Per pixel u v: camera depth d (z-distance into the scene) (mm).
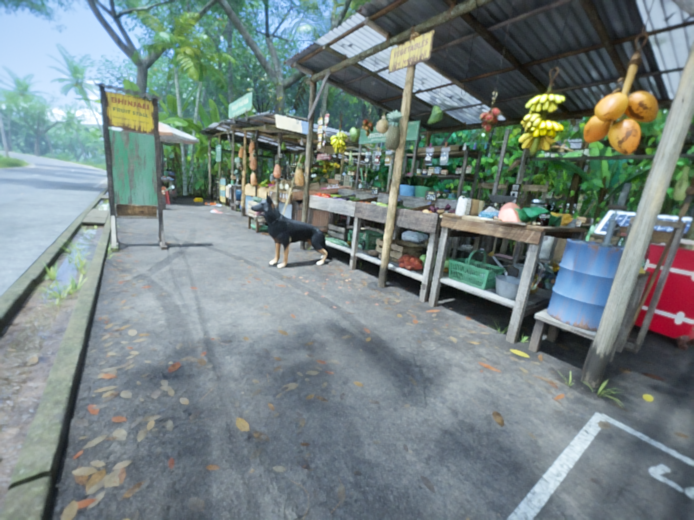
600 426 1329
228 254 3641
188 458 980
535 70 2973
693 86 1270
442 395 1430
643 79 2829
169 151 12621
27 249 2783
